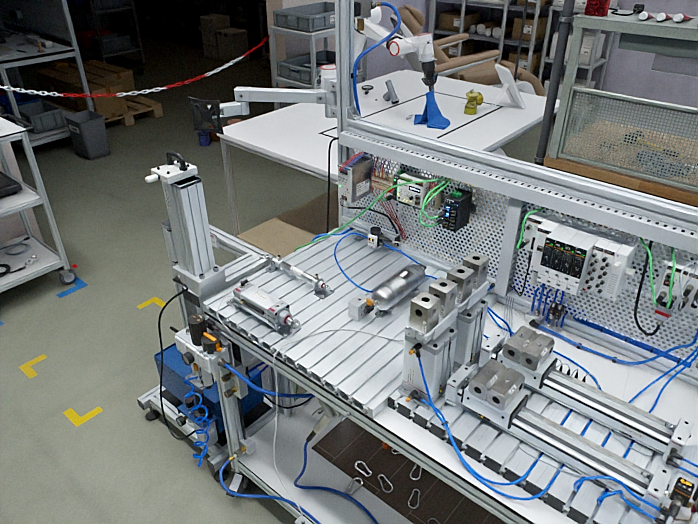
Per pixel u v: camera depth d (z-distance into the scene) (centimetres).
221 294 184.1
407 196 185.3
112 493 226.8
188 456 242.0
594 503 119.9
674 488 110.6
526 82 485.9
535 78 486.7
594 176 279.0
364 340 164.5
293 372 160.6
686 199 255.8
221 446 230.9
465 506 199.7
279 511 220.1
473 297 142.0
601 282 150.5
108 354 296.7
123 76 614.7
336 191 411.8
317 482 208.2
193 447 246.0
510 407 132.2
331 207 390.1
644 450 131.5
